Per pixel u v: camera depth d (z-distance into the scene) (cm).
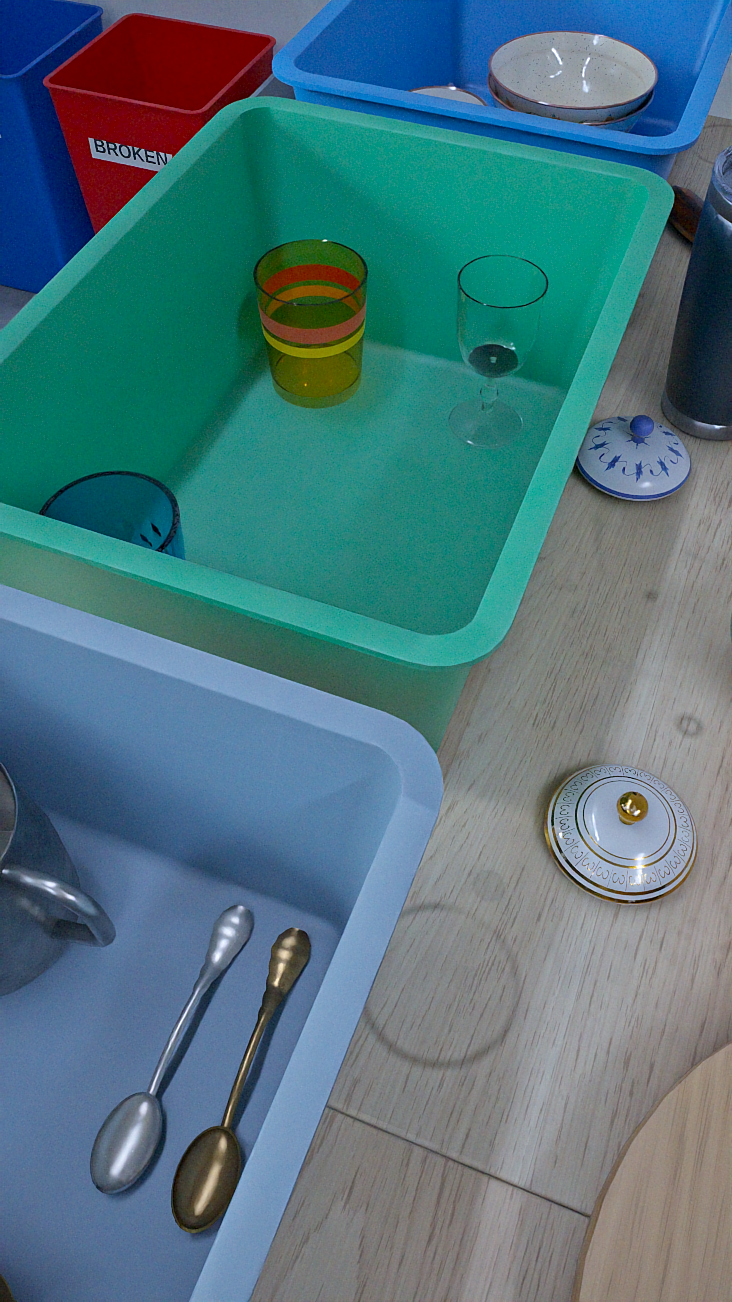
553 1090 43.7
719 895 49.0
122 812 47.8
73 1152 41.8
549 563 61.8
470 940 47.7
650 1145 38.9
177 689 38.0
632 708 55.5
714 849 50.5
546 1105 43.3
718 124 94.7
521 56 89.4
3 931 41.2
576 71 90.8
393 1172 41.7
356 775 37.6
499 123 63.0
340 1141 42.4
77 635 38.6
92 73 184.7
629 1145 39.0
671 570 61.5
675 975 46.7
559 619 59.2
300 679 46.2
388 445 67.4
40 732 44.9
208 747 40.2
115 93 192.7
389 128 62.0
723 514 64.3
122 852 49.8
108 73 189.0
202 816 44.9
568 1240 40.3
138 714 40.4
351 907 44.9
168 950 46.9
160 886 48.8
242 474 65.7
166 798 44.9
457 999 46.0
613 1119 43.0
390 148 62.7
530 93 90.7
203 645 47.1
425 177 63.2
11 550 46.0
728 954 47.3
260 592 39.9
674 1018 45.5
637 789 49.8
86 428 55.9
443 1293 39.2
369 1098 43.5
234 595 39.8
